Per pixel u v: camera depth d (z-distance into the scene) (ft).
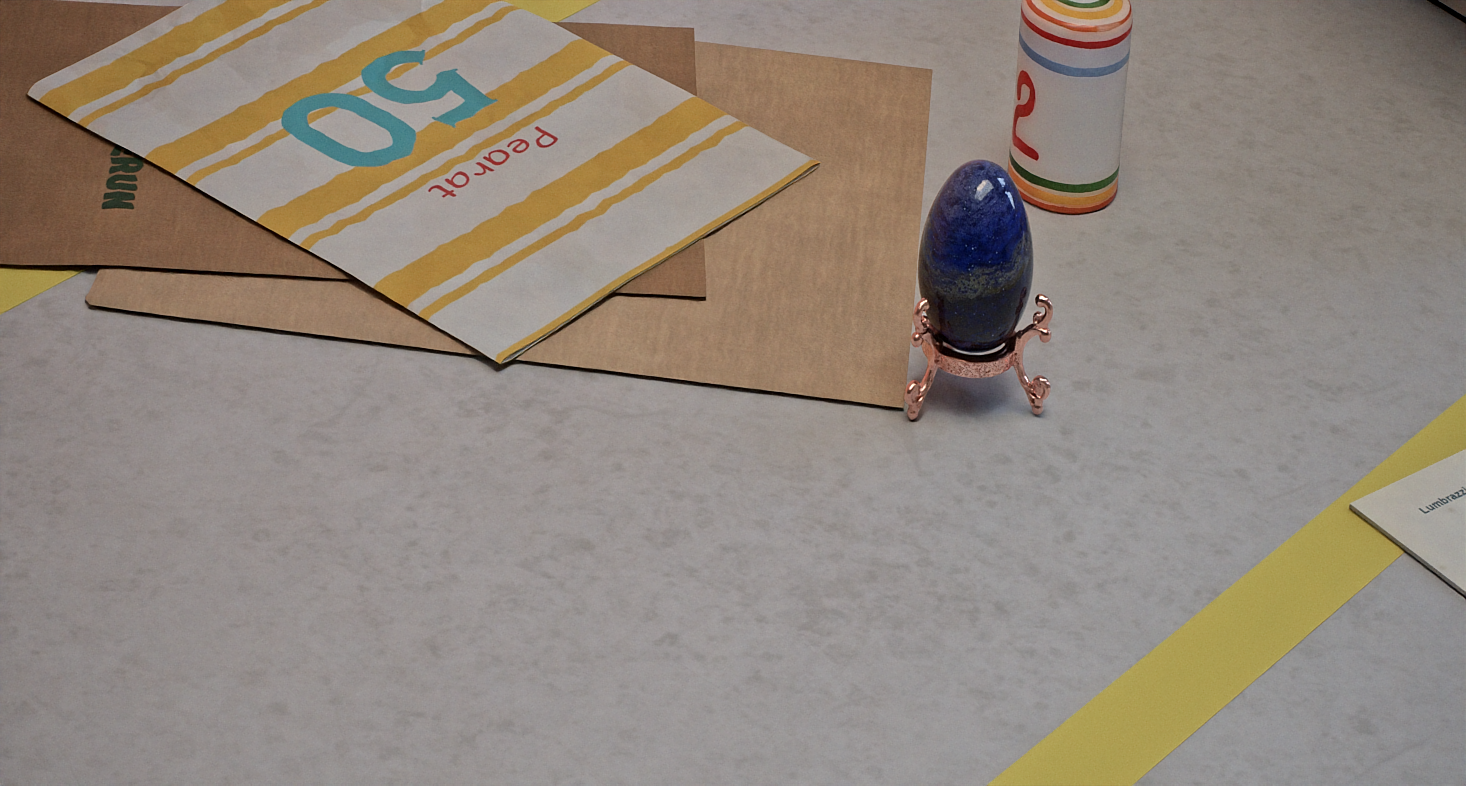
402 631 3.811
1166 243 4.527
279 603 3.832
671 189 4.512
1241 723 3.794
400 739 3.674
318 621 3.813
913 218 4.519
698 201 4.496
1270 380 4.304
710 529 3.991
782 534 3.994
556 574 3.907
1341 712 3.821
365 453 4.054
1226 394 4.274
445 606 3.849
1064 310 4.390
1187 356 4.331
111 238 4.336
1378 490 4.130
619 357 4.225
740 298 4.348
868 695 3.786
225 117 4.568
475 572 3.899
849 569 3.953
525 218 4.435
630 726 3.718
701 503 4.027
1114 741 3.755
